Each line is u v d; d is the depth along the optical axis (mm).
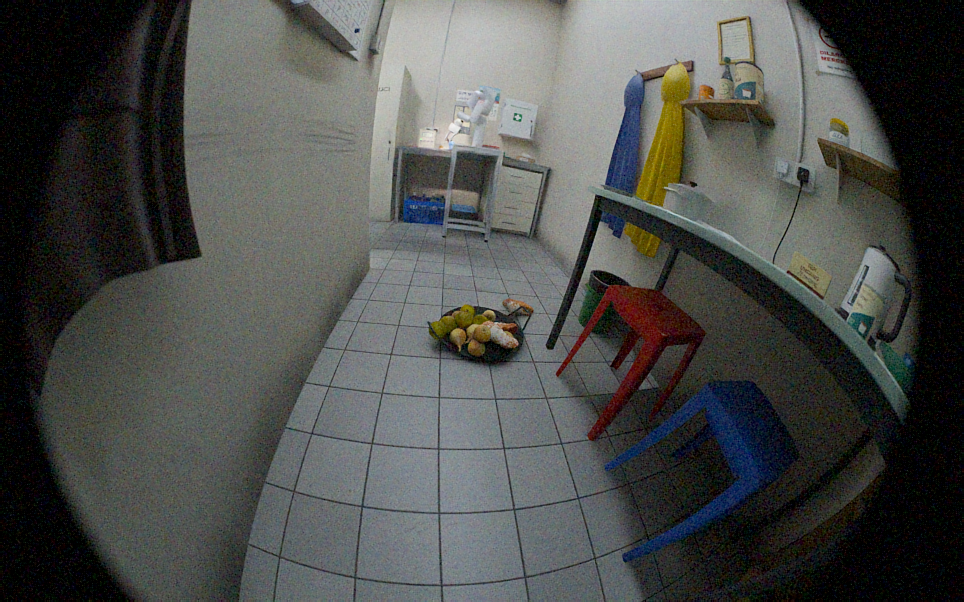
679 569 289
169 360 219
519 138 2590
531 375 993
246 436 416
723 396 350
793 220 328
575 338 1254
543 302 1538
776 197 363
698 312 808
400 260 1787
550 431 770
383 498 516
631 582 306
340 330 1053
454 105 2366
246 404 439
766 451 210
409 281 1530
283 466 504
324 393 762
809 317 144
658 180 940
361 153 1070
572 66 1694
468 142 2637
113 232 78
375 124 2051
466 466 639
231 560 191
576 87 1707
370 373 882
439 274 1668
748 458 218
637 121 1007
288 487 459
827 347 104
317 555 333
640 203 543
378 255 1822
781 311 201
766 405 313
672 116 742
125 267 108
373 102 1014
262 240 492
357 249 1299
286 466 508
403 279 1542
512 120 2372
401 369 927
